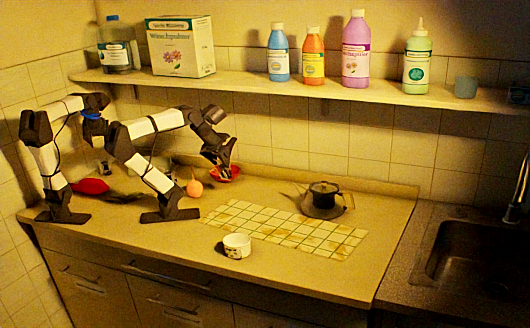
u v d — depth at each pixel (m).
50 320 1.975
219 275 1.459
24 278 1.814
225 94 1.824
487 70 1.388
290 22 1.574
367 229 1.531
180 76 1.663
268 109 1.780
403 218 1.585
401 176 1.696
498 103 1.253
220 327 1.607
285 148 1.840
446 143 1.562
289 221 1.595
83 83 1.902
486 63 1.378
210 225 1.595
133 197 1.789
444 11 1.358
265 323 1.492
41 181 1.810
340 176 1.783
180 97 1.921
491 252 1.554
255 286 1.417
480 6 1.308
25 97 1.666
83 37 1.857
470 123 1.494
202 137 1.584
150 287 1.655
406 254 1.393
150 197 1.803
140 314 1.784
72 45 1.816
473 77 1.416
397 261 1.363
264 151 1.888
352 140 1.703
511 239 1.504
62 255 1.799
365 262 1.366
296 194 1.779
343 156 1.752
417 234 1.490
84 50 1.867
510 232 1.495
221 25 1.684
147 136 2.110
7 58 1.572
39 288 1.892
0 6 1.498
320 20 1.529
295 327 1.442
